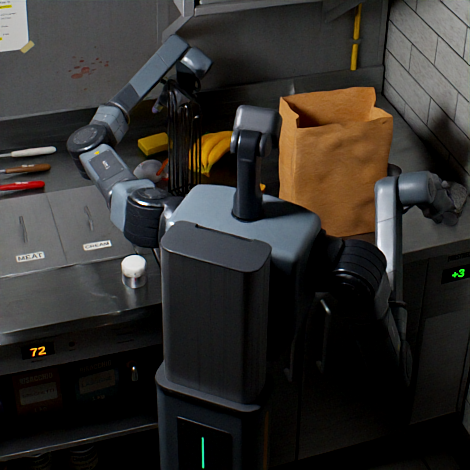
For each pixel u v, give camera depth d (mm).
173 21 3150
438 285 2985
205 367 2127
